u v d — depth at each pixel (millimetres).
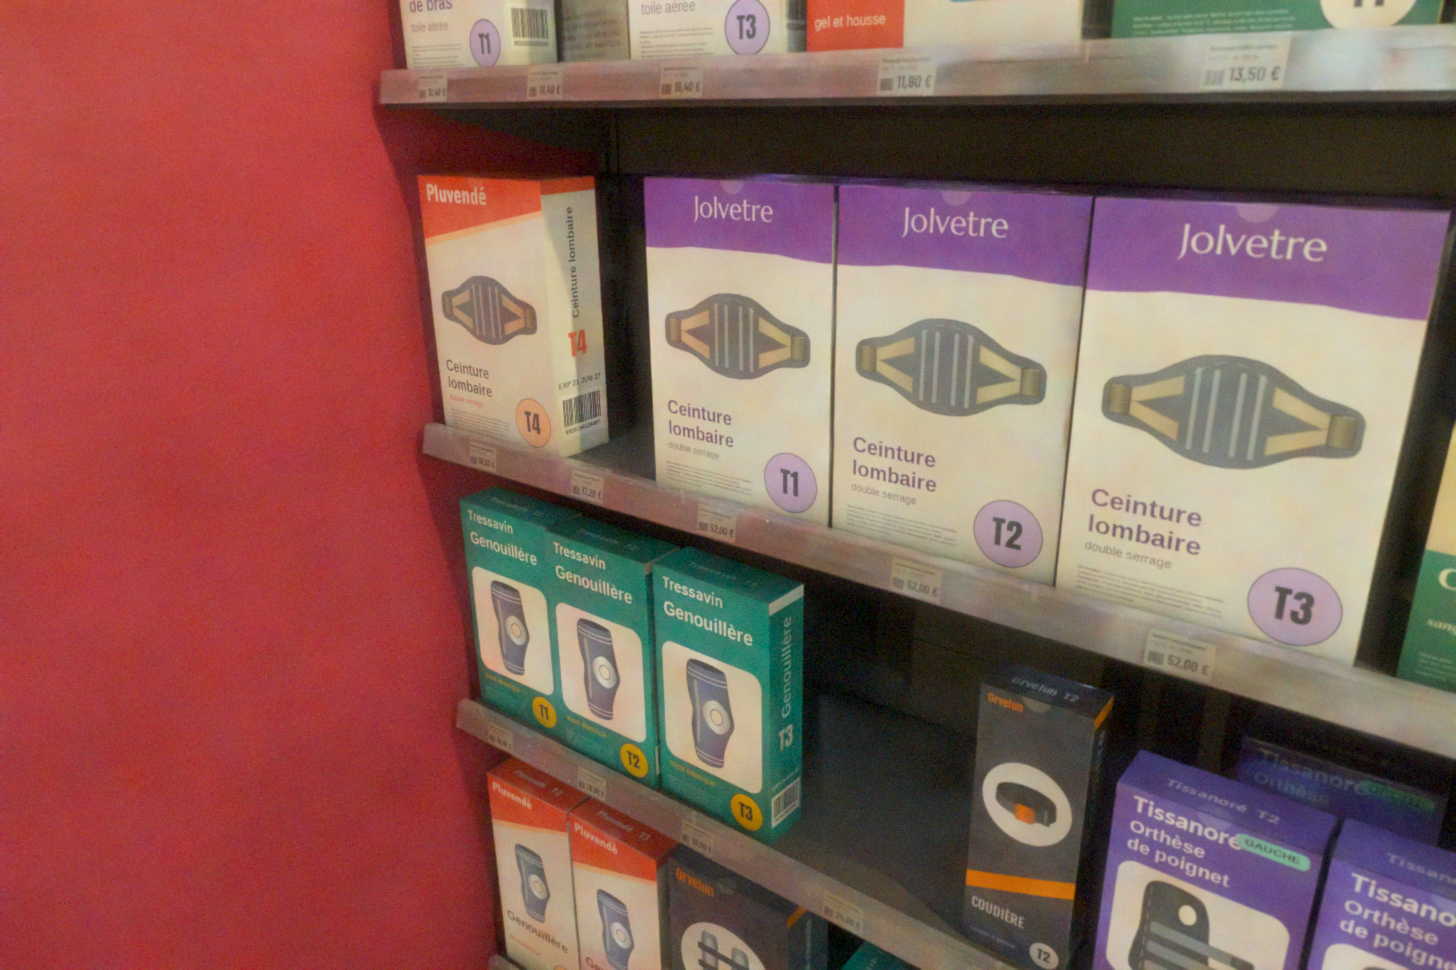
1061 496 708
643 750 1052
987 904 845
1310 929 719
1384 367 566
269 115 916
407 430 1097
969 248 696
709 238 822
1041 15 625
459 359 1056
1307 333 583
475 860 1307
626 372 1301
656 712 1034
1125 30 598
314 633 1058
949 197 694
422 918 1256
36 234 796
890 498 790
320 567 1048
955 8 656
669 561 975
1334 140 782
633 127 1188
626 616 1009
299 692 1058
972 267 698
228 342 929
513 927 1320
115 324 852
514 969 1332
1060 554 711
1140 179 873
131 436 880
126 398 871
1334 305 571
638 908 1147
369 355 1043
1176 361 629
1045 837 793
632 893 1146
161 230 865
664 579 968
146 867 968
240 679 1004
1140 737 1018
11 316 794
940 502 765
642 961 1171
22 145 777
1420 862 656
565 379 987
